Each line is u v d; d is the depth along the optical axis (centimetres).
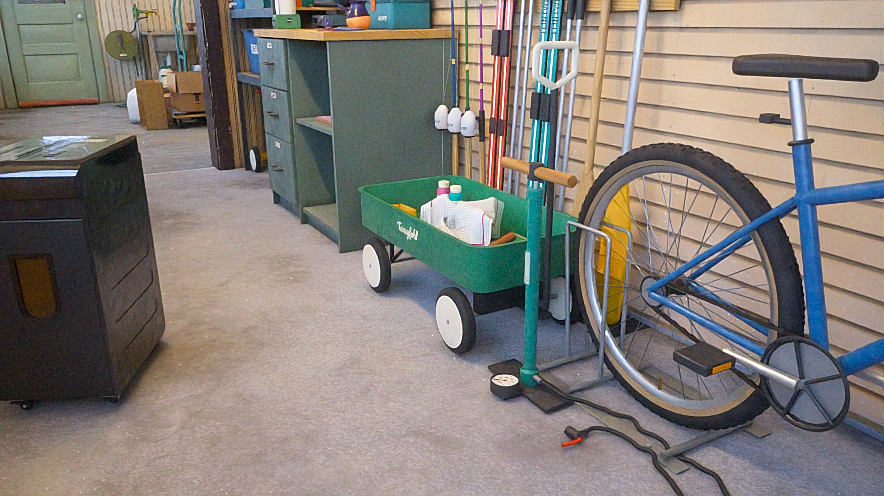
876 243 149.9
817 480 142.6
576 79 225.5
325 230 303.8
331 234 297.7
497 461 149.5
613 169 163.8
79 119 674.3
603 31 202.6
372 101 271.5
